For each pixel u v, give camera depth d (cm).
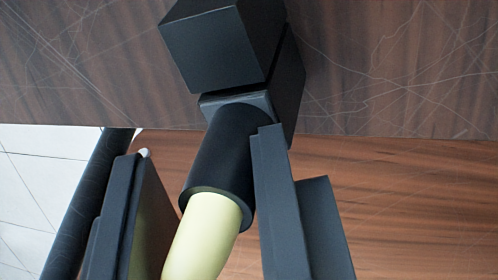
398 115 14.3
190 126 16.7
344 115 14.8
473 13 11.3
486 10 11.1
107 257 7.0
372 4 12.0
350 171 25.1
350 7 12.2
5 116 19.0
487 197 22.6
